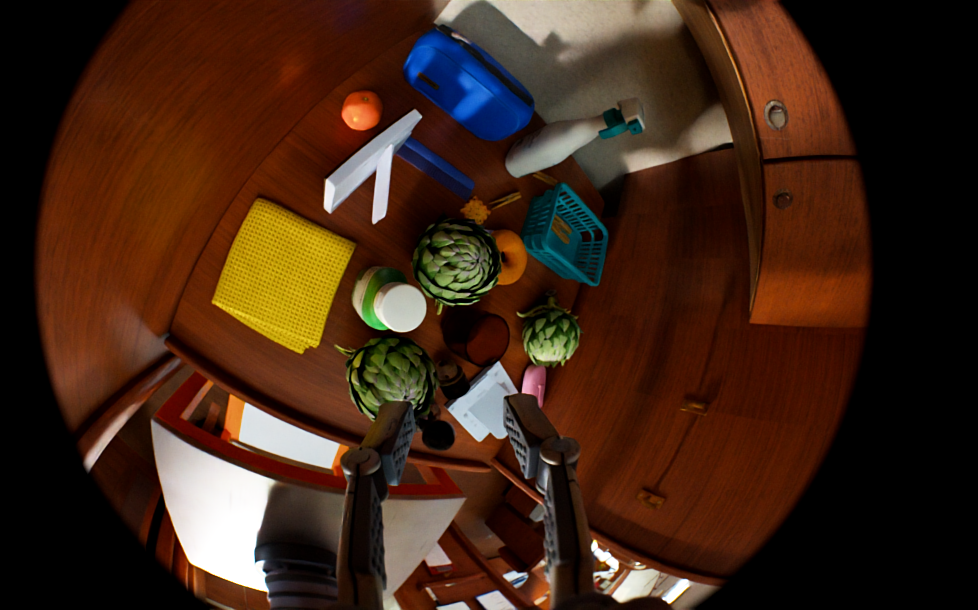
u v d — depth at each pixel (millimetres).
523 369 490
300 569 156
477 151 434
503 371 444
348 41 222
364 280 273
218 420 772
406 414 85
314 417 298
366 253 344
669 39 235
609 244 571
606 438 326
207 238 229
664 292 391
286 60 156
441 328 400
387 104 352
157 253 130
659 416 277
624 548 149
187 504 114
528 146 404
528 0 289
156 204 105
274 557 149
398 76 358
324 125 307
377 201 299
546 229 409
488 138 408
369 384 241
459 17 366
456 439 414
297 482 245
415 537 323
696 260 356
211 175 171
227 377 235
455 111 370
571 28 317
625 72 355
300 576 136
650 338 371
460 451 419
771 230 109
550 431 66
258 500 199
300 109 266
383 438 67
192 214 170
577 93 465
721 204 337
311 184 304
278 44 127
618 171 642
